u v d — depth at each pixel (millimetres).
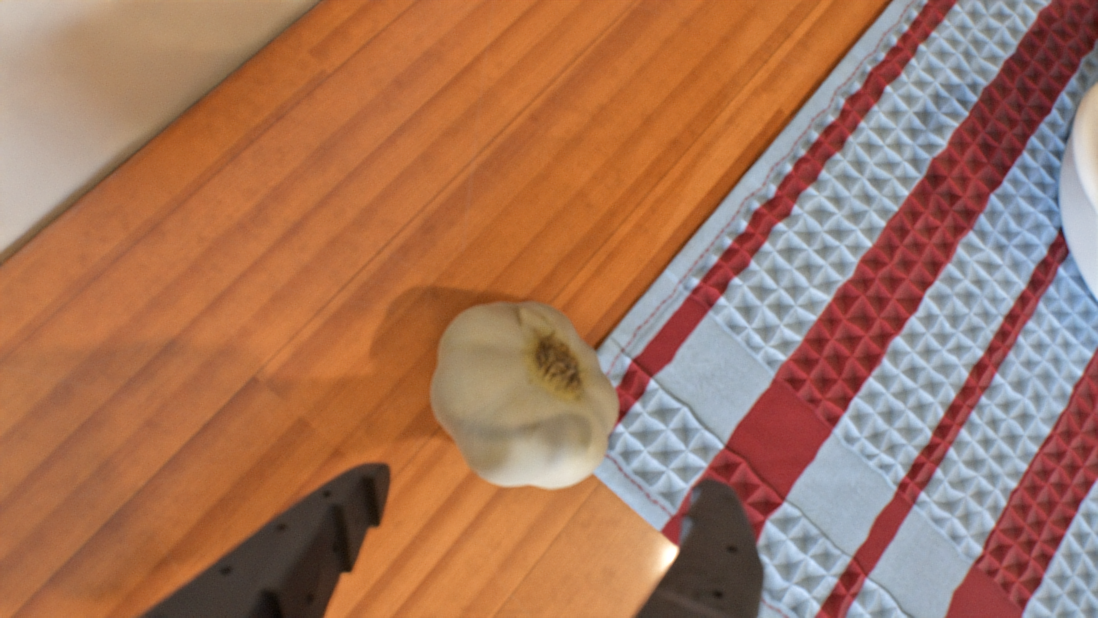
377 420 161
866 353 195
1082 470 208
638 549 173
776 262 191
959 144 214
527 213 178
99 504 145
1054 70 229
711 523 92
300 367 159
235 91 164
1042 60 229
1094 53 236
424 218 171
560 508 169
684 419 178
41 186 144
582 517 170
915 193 207
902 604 187
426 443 164
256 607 76
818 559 182
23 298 146
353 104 171
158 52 143
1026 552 200
